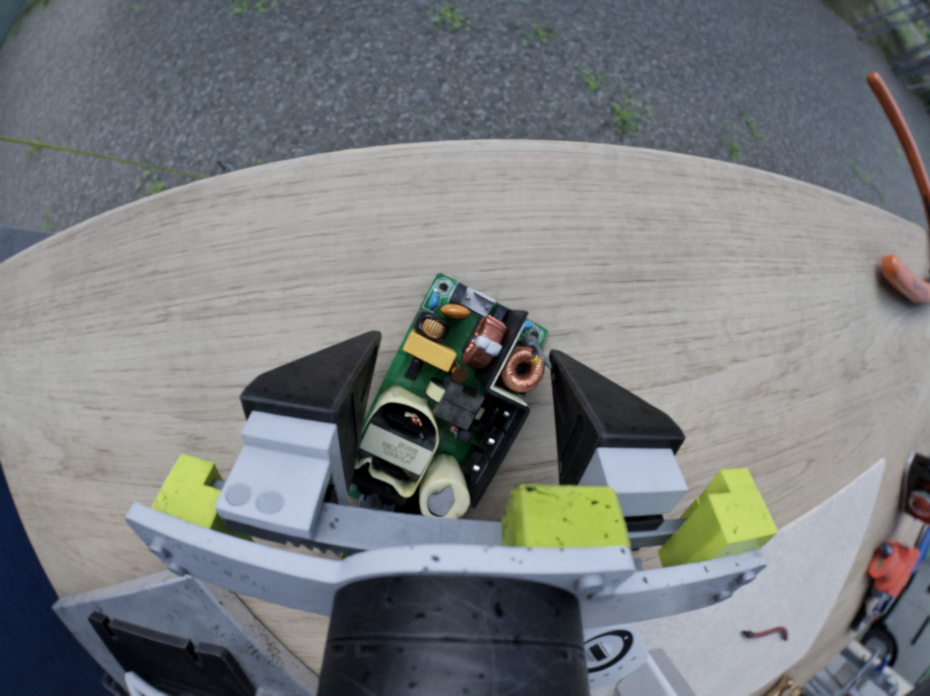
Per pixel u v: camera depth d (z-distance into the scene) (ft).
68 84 2.241
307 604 0.243
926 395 0.768
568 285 0.533
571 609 0.197
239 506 0.227
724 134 3.249
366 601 0.184
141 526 0.203
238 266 0.479
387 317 0.511
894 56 3.644
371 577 0.197
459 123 2.972
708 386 0.579
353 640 0.166
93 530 0.481
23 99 2.051
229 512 0.222
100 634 0.415
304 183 0.478
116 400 0.471
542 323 0.534
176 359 0.480
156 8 2.322
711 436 0.592
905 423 0.741
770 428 0.613
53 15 1.827
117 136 2.532
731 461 0.606
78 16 2.010
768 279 0.576
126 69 2.410
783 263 0.578
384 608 0.176
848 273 0.611
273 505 0.236
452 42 2.867
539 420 0.549
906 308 0.677
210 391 0.492
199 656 0.443
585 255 0.531
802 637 0.785
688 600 0.249
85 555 0.482
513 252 0.520
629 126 3.084
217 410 0.496
